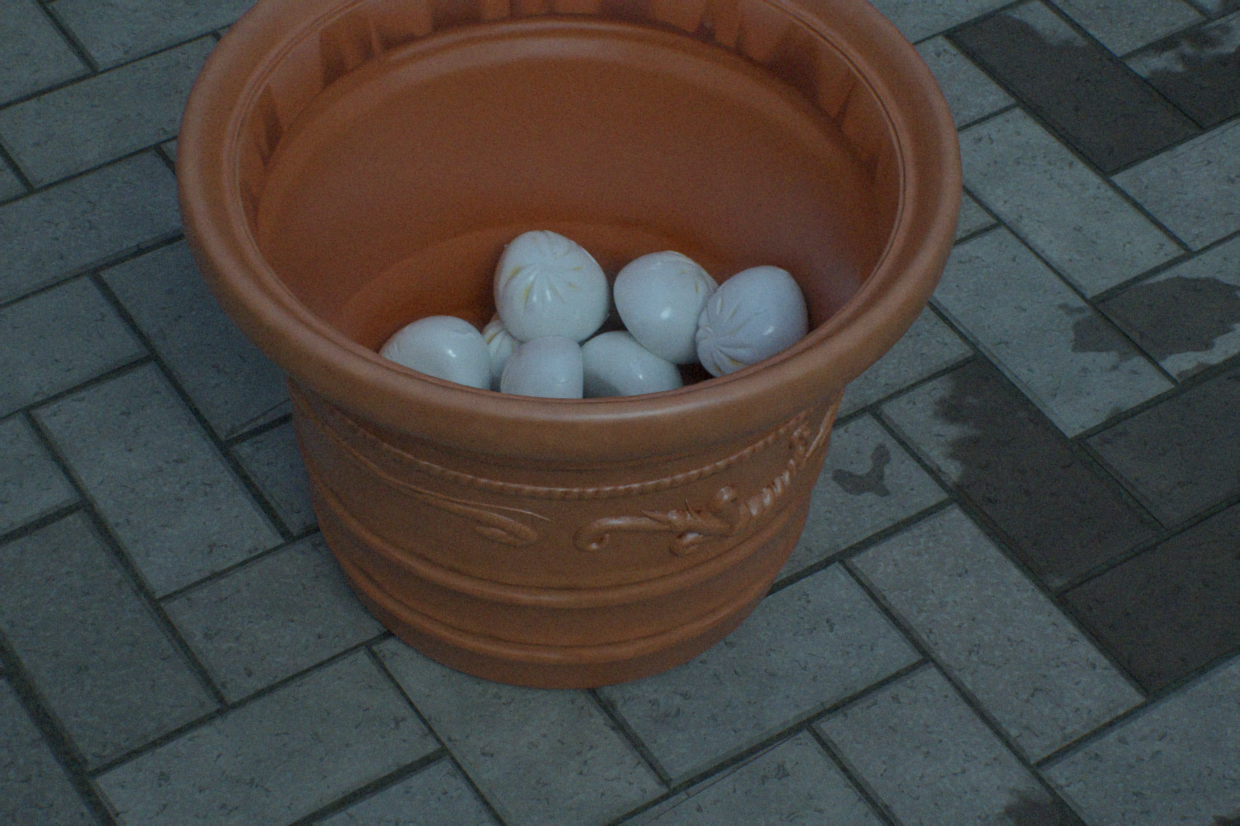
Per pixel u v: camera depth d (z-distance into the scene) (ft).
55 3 7.774
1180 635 6.309
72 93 7.504
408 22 6.107
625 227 6.590
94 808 5.883
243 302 5.257
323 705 6.080
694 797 5.944
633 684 6.155
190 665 6.156
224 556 6.374
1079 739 6.106
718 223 6.441
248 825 5.851
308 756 5.982
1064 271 7.152
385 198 6.326
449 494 5.545
